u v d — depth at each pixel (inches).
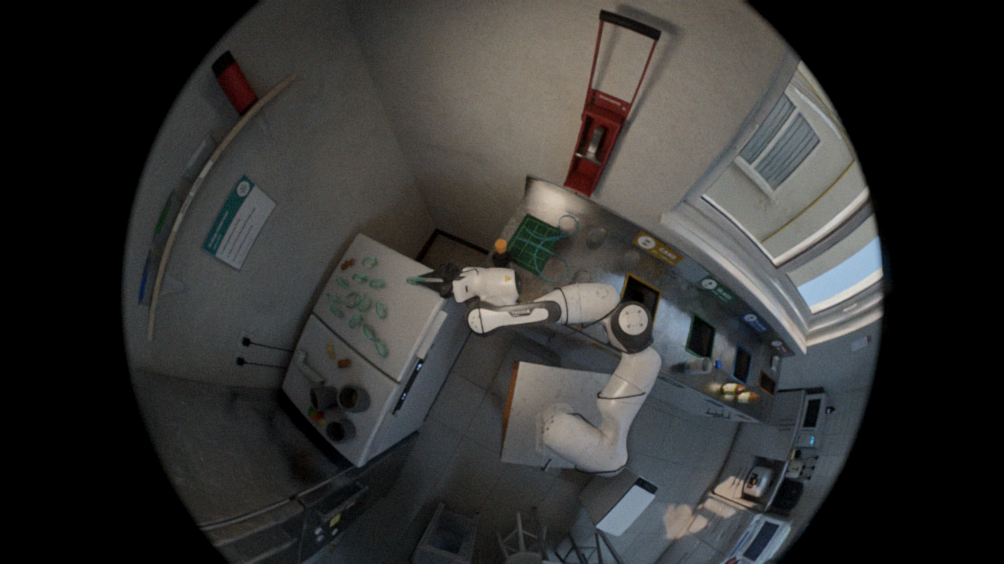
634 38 9.57
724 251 25.82
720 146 13.87
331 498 18.83
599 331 32.82
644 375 18.09
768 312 25.29
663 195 25.06
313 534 13.72
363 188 39.21
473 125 30.06
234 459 9.35
